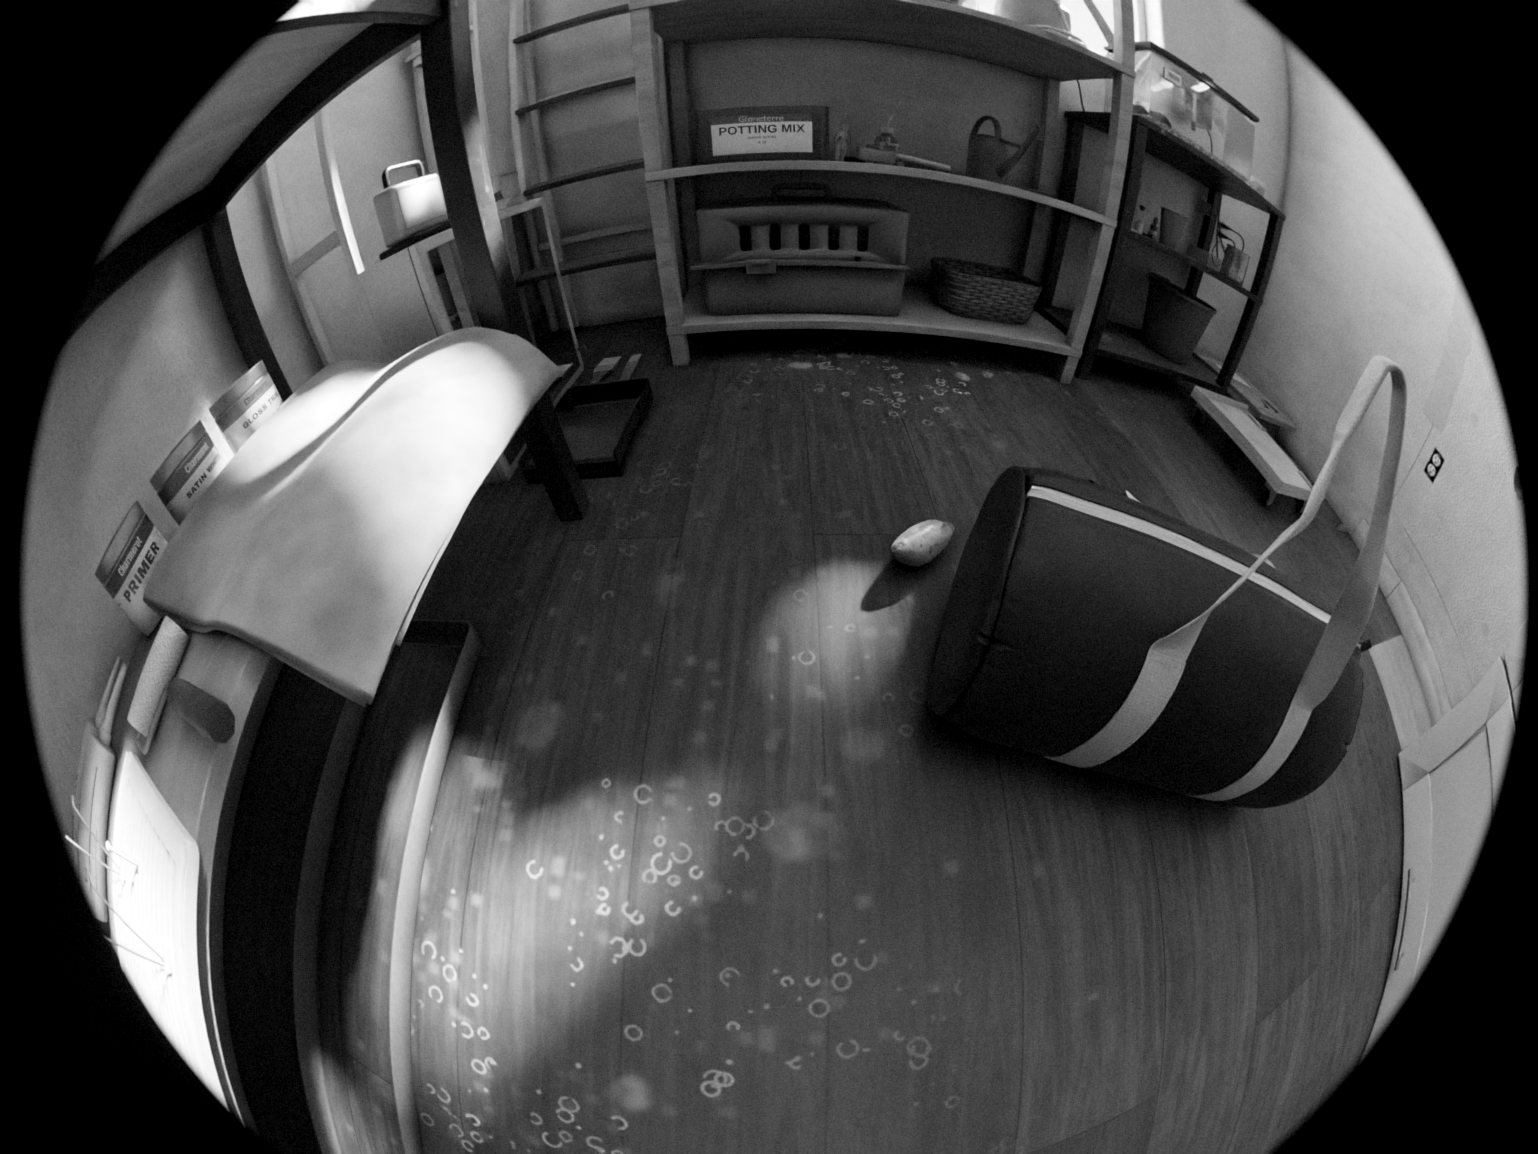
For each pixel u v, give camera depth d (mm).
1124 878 319
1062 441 769
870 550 598
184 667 149
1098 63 298
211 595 172
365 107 287
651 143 563
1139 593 262
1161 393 979
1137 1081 160
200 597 169
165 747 105
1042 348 872
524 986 281
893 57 573
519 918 325
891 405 829
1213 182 497
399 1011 214
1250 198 412
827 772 423
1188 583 254
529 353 420
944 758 425
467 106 202
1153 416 877
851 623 529
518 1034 246
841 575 573
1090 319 791
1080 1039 220
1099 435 793
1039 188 775
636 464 732
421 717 442
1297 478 632
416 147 511
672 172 615
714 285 850
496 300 380
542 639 525
